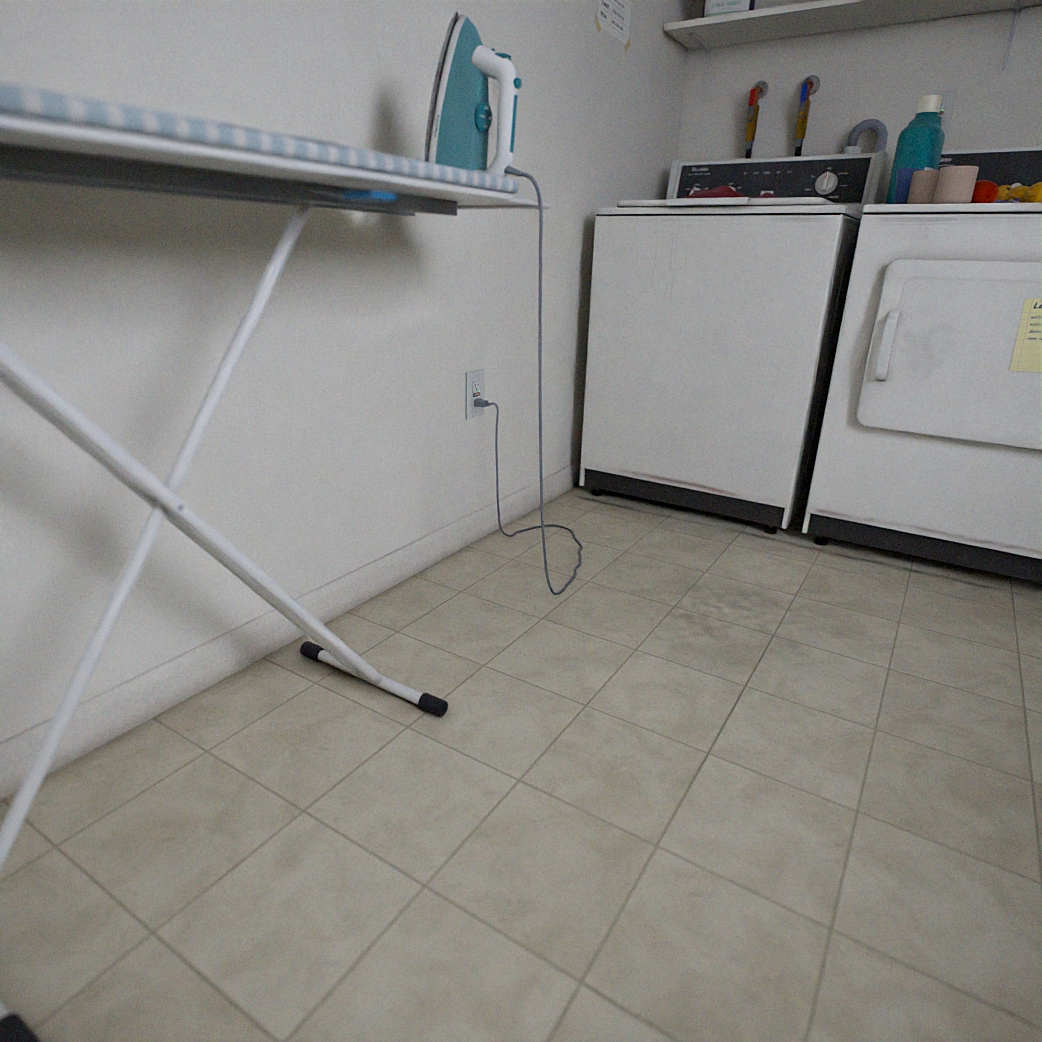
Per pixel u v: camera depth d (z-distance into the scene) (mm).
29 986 752
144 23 953
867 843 967
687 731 1187
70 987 752
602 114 2060
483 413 1854
